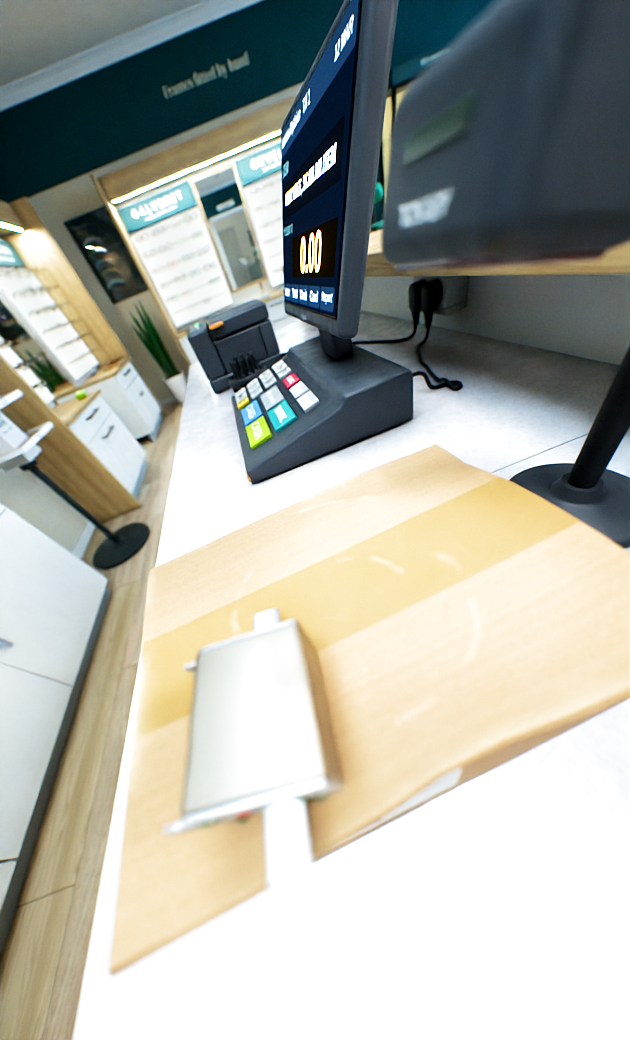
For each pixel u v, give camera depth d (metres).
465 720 0.103
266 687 0.097
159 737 0.126
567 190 0.069
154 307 3.568
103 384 2.862
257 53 2.627
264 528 0.200
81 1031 0.126
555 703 0.099
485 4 2.767
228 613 0.160
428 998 0.109
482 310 0.489
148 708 0.136
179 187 2.975
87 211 2.960
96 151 2.744
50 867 0.904
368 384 0.340
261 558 0.181
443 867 0.129
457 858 0.129
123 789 0.186
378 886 0.130
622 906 0.111
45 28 2.086
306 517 0.196
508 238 0.074
